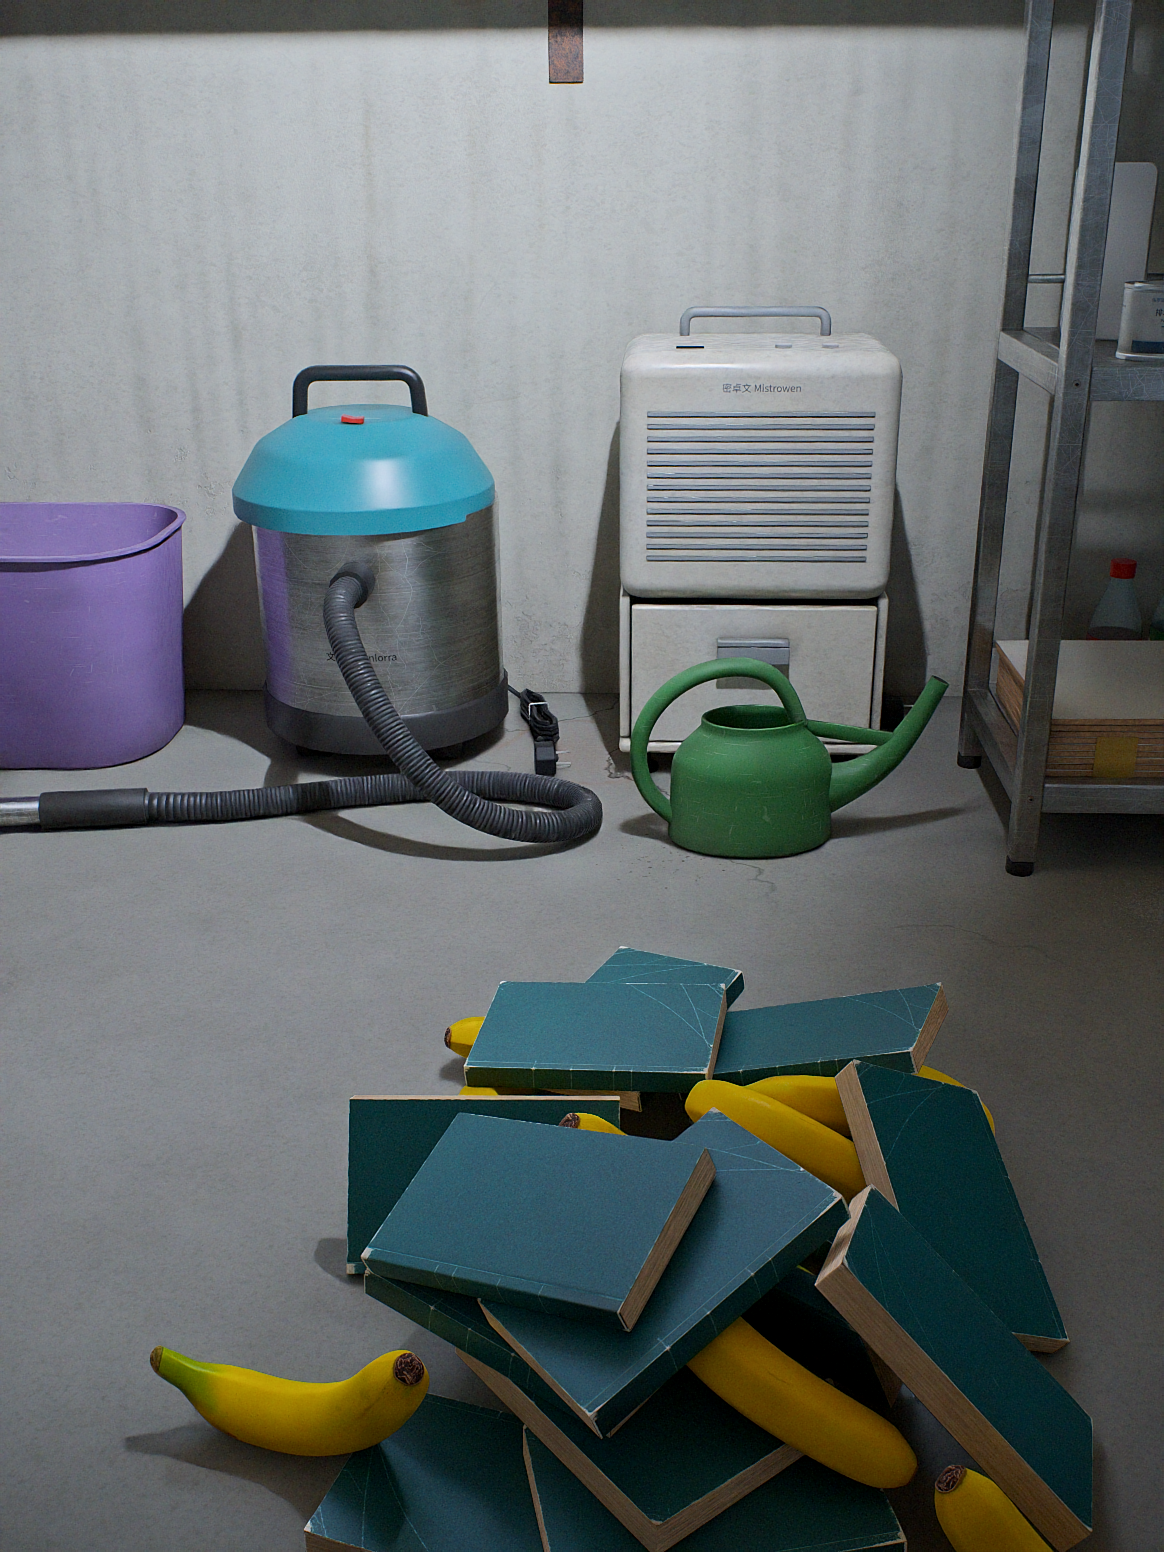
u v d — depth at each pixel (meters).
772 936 1.430
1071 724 1.497
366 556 1.682
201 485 1.980
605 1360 0.785
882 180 1.802
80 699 1.776
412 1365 0.794
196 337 1.909
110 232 1.867
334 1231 1.048
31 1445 0.878
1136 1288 0.990
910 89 1.763
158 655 1.828
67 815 1.644
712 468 1.645
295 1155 1.127
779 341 1.696
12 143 1.833
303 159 1.824
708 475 1.647
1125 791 1.502
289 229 1.855
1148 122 1.764
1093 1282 0.996
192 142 1.823
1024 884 1.525
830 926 1.447
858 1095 0.986
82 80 1.803
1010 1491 0.780
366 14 1.761
